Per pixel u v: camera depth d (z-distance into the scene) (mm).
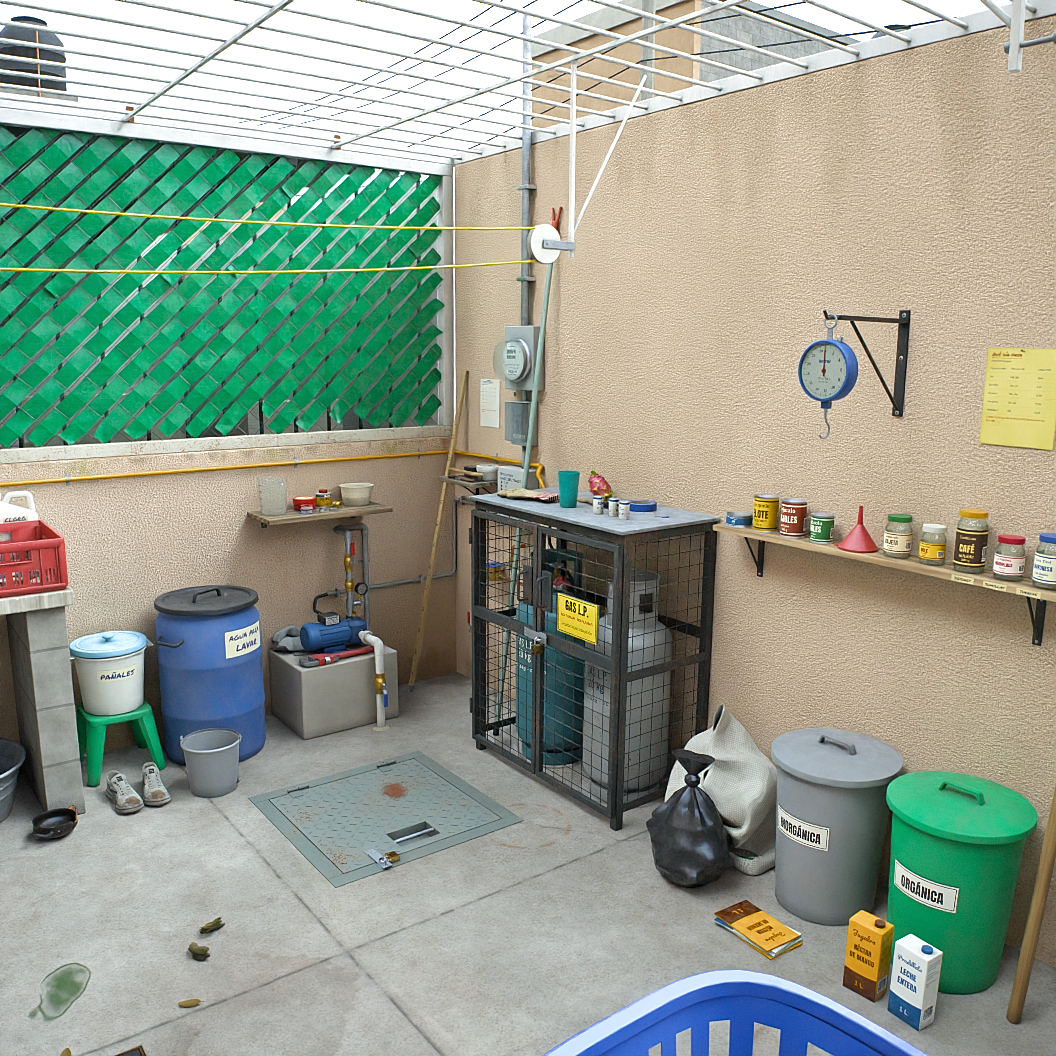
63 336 3361
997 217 2316
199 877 2801
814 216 2742
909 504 2604
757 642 3097
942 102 2391
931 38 2392
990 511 2419
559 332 3733
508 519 3368
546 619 3477
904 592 2646
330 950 2469
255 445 3846
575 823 3164
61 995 2258
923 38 2409
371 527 4229
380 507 3997
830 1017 854
